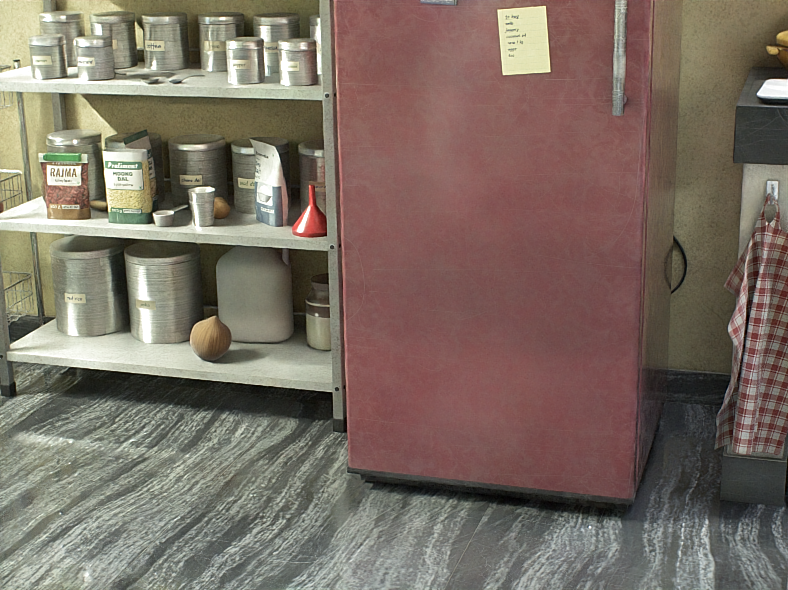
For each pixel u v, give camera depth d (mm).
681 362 3283
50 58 3179
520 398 2695
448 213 2627
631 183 2504
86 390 3464
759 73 2930
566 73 2481
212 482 2922
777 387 2692
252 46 3024
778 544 2601
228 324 3429
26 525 2739
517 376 2683
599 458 2681
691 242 3191
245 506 2807
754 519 2704
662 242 2884
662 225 2860
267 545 2640
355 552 2606
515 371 2681
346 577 2514
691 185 3152
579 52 2462
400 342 2737
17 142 3659
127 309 3566
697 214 3168
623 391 2626
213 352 3272
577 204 2546
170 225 3203
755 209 2610
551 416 2686
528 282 2619
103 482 2930
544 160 2540
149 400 3389
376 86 2596
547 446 2707
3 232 3756
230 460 3030
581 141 2509
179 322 3425
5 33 3574
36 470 2996
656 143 2644
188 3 3395
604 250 2556
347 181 2671
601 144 2499
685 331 3258
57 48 3183
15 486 2918
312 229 3079
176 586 2492
